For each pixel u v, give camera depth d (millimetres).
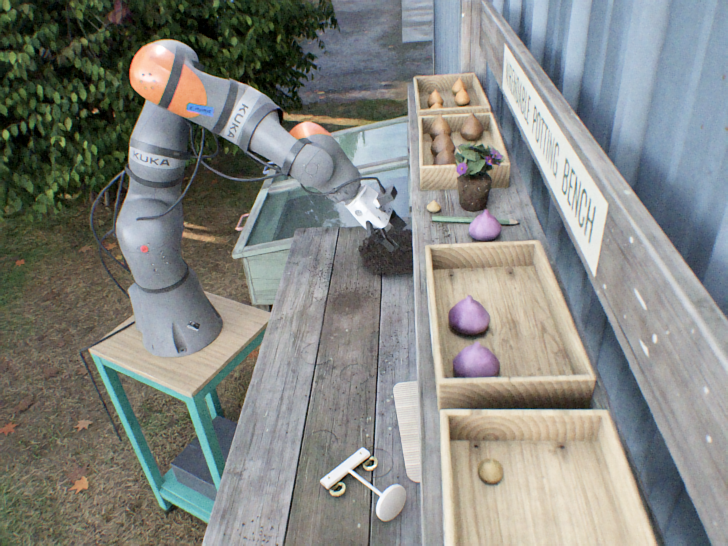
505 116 1660
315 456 1222
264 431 1290
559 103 797
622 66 800
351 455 1217
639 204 548
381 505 1051
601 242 609
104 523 2143
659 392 472
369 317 1598
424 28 8749
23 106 2765
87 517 2174
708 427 393
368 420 1293
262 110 1324
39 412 2658
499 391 636
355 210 1431
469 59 1597
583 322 936
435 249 867
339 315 1616
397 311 1609
